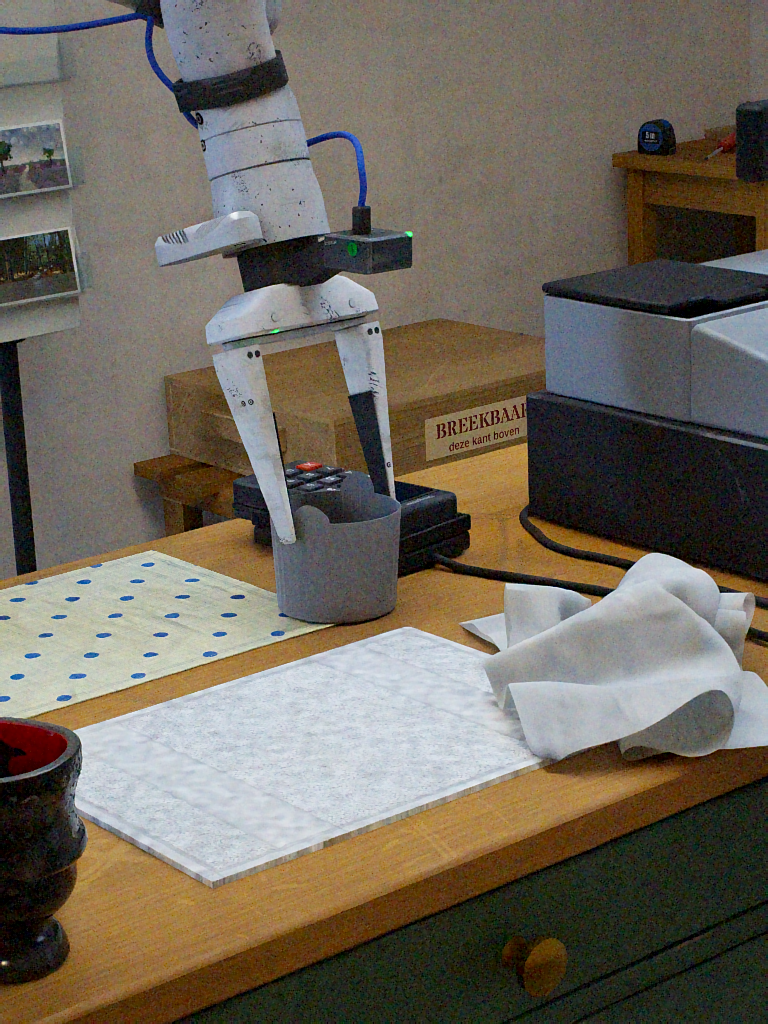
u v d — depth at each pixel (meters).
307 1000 1.208
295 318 1.560
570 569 1.675
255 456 1.552
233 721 1.403
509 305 4.589
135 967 1.112
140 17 1.566
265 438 1.542
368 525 1.559
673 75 4.758
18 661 1.532
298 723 1.395
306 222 1.556
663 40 4.721
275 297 1.550
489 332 4.308
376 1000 1.240
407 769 1.320
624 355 1.694
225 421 3.916
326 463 3.758
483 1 4.398
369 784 1.301
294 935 1.151
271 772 1.324
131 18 1.566
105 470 4.053
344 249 1.513
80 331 3.967
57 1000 1.084
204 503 3.997
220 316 1.551
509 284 4.578
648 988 1.385
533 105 4.529
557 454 1.758
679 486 1.665
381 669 1.479
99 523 4.067
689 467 1.653
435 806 1.279
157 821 1.266
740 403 1.616
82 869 1.221
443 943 1.264
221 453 3.985
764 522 1.608
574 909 1.327
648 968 1.378
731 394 1.620
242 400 1.542
